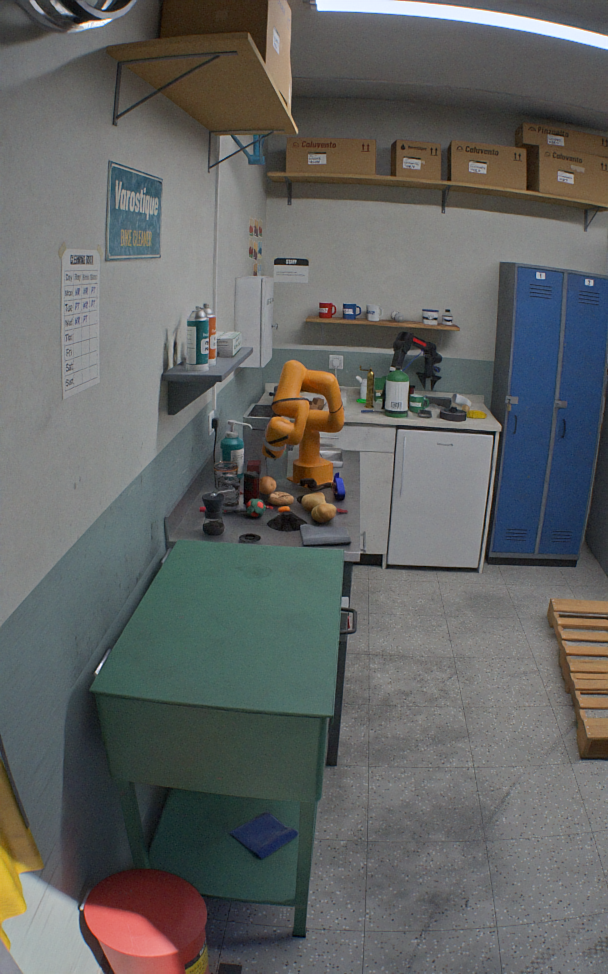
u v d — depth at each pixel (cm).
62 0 75.4
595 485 428.3
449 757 243.6
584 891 169.9
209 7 147.5
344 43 257.2
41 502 122.5
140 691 136.4
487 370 416.2
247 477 243.3
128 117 144.6
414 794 224.4
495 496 398.1
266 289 313.8
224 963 141.3
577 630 332.4
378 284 406.0
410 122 370.6
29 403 114.7
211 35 119.2
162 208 184.1
